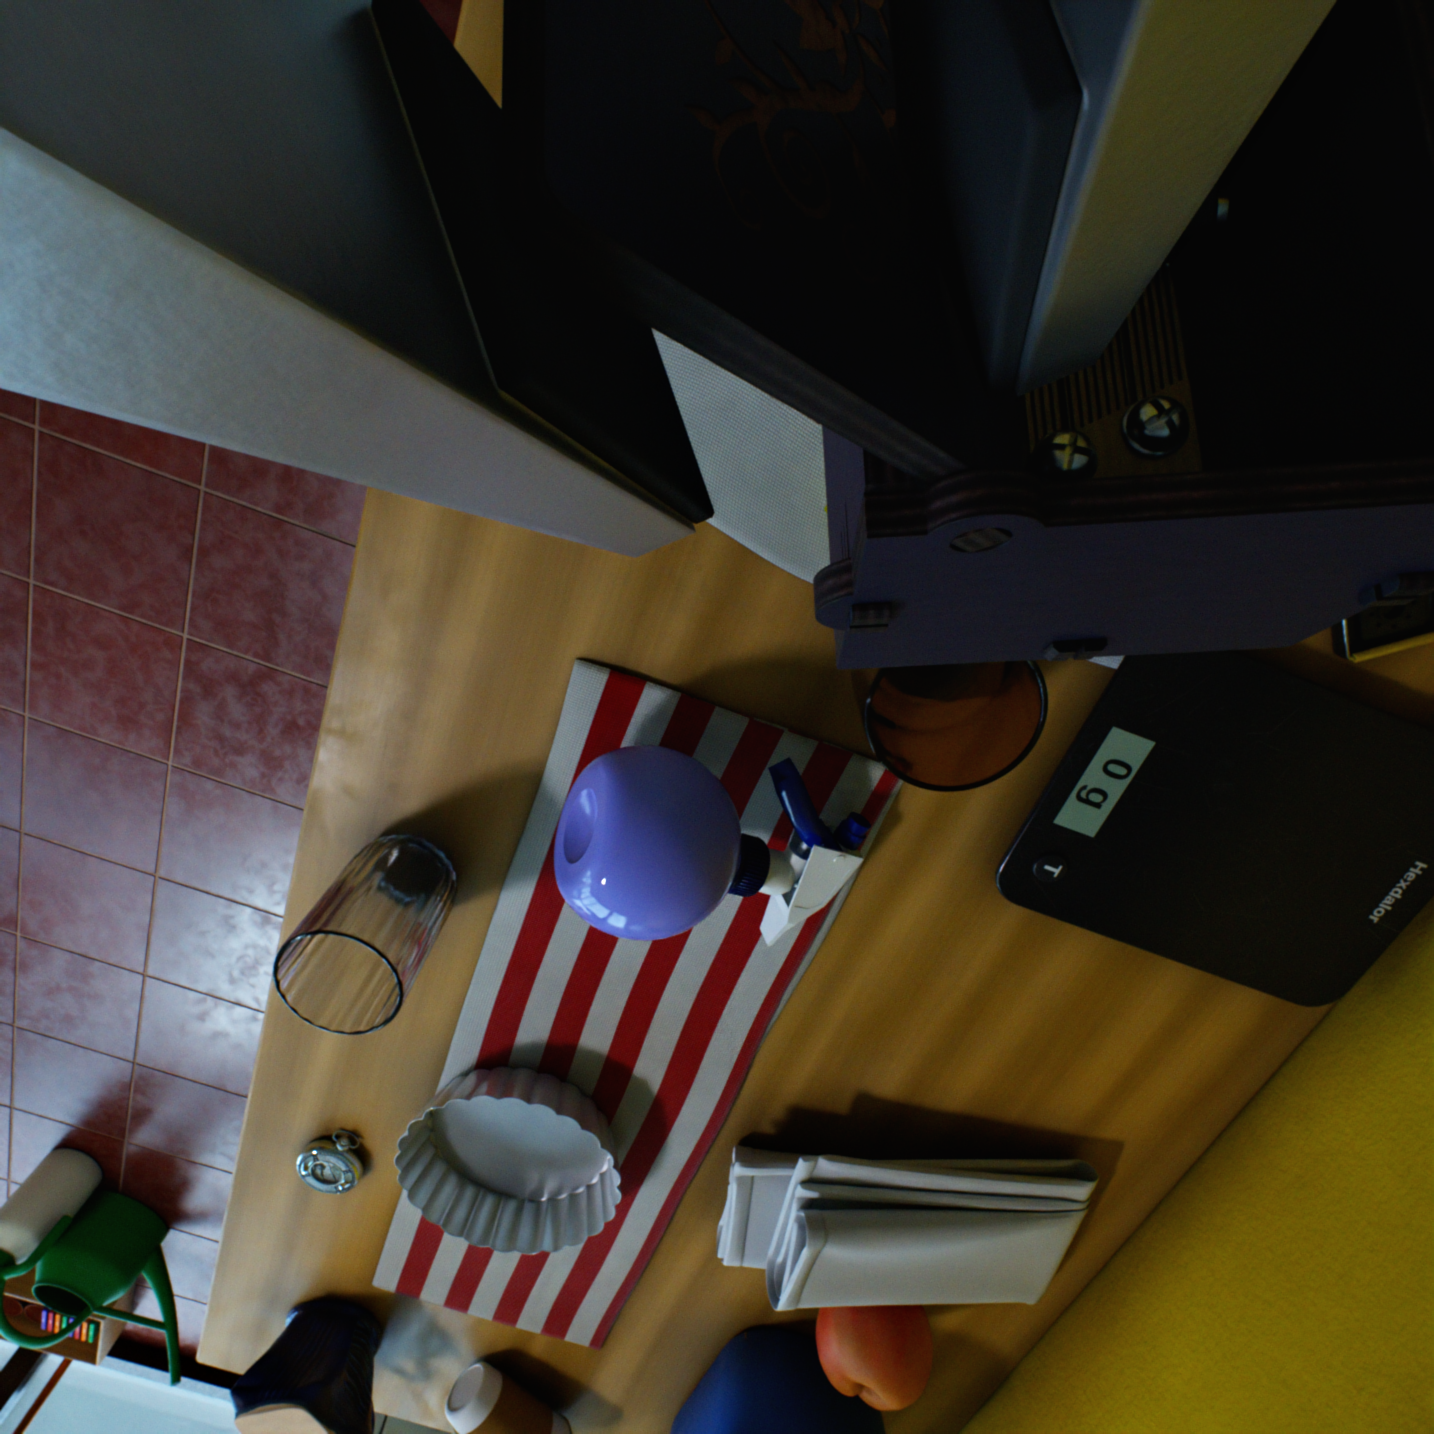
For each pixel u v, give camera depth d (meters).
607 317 0.055
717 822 0.406
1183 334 0.098
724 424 0.408
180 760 1.548
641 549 0.069
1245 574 0.074
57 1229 1.842
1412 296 0.072
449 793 0.500
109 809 1.600
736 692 0.464
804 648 0.451
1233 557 0.070
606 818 0.396
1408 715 0.446
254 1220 0.665
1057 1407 0.627
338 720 0.486
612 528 0.060
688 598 0.444
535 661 0.464
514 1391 0.701
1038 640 0.092
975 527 0.063
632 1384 0.720
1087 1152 0.582
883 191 0.060
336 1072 0.596
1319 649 0.435
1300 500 0.062
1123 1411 0.571
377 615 0.459
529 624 0.455
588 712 0.466
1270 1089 0.548
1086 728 0.441
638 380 0.058
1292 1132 0.523
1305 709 0.429
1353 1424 0.434
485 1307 0.684
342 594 1.401
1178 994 0.525
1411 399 0.073
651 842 0.388
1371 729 0.431
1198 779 0.448
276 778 1.550
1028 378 0.059
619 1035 0.563
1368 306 0.077
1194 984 0.522
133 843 1.628
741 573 0.437
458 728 0.483
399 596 0.454
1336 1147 0.493
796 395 0.053
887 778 0.475
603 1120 0.581
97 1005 1.800
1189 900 0.478
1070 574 0.073
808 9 0.056
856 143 0.058
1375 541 0.068
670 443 0.061
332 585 1.396
